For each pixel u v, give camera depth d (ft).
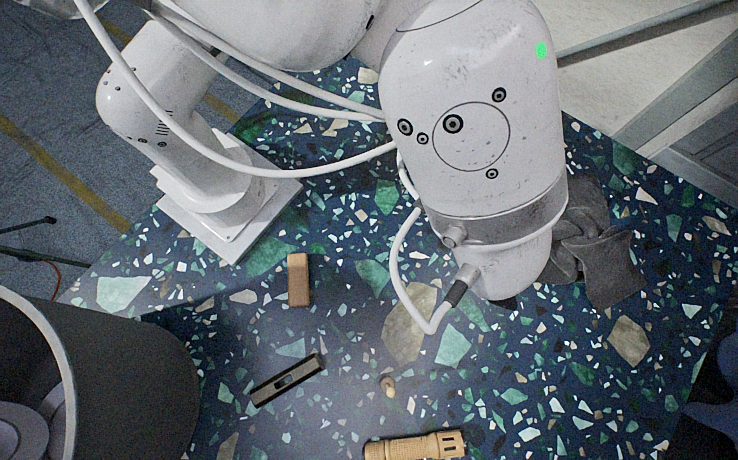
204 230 1.924
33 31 5.672
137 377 1.239
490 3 0.423
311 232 1.975
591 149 2.159
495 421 1.692
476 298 1.872
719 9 1.804
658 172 2.116
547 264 1.861
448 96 0.443
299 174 0.701
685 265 1.940
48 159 4.964
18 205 4.750
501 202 0.533
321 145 2.147
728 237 1.993
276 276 1.896
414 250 1.949
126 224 4.681
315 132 2.175
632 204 2.049
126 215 4.723
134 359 1.273
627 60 2.263
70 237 4.620
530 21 0.418
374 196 2.047
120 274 1.890
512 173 0.501
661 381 1.755
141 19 5.774
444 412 1.701
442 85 0.439
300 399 1.712
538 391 1.735
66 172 4.905
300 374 1.652
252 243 1.916
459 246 0.632
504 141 0.469
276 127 2.183
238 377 1.739
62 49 5.567
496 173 0.497
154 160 1.374
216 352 1.774
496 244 0.593
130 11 5.824
